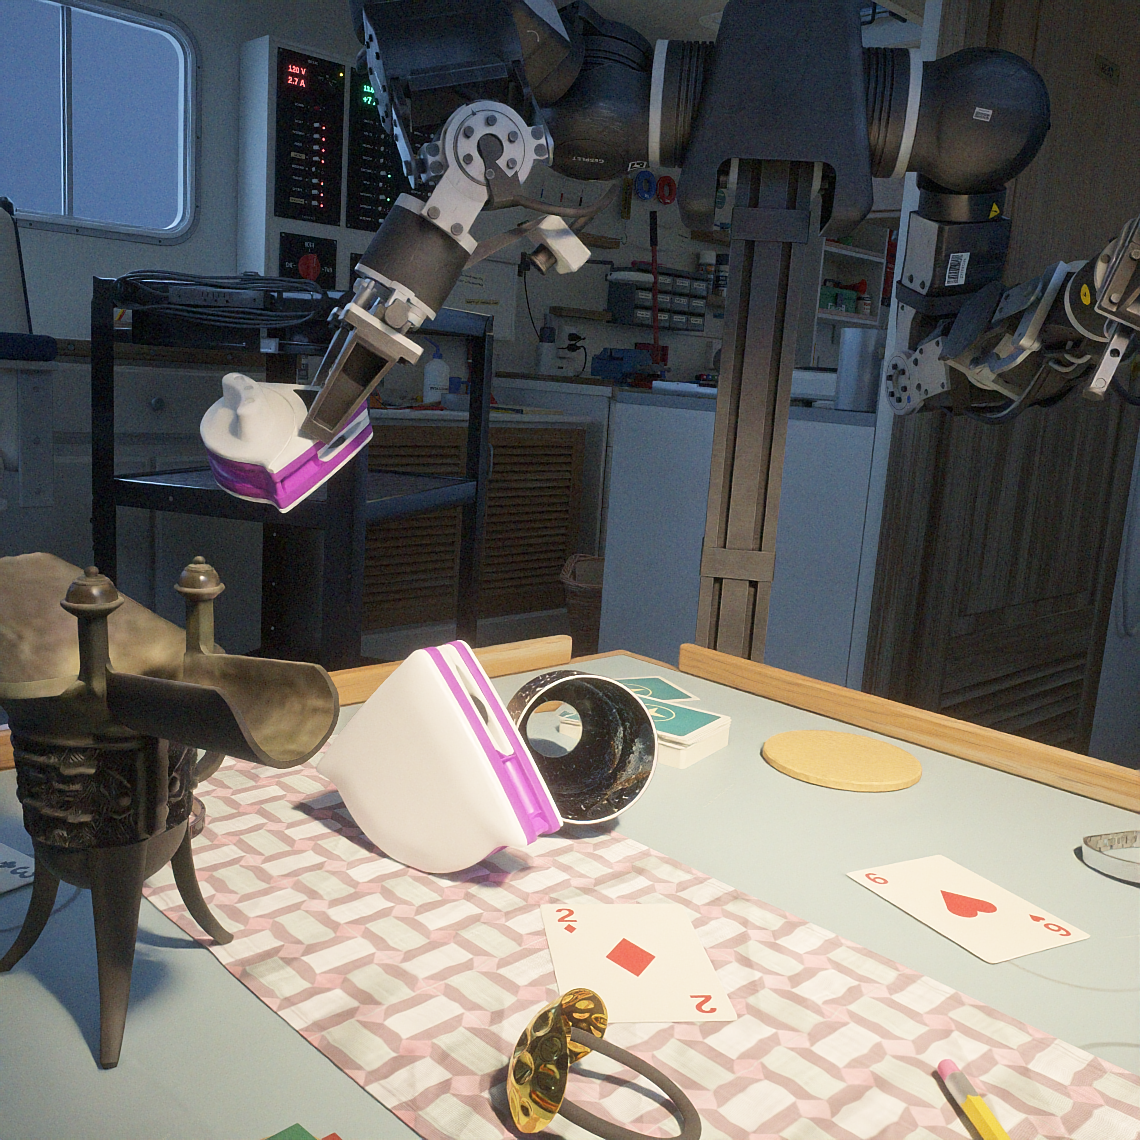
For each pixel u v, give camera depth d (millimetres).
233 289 2026
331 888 485
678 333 4724
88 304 3042
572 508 3668
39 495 2000
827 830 589
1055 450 2171
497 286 3811
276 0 3263
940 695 2011
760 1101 361
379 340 613
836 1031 403
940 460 1887
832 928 483
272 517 2091
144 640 410
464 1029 389
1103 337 738
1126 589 2632
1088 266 711
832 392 2106
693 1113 344
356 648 2120
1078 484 2273
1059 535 2253
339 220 3340
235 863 502
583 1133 340
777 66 860
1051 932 490
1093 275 702
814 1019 410
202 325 2132
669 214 4560
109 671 339
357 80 3302
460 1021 394
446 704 484
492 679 827
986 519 2023
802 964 449
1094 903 524
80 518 2610
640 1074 370
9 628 391
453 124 647
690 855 546
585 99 881
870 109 867
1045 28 1861
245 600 2947
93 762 353
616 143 902
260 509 2096
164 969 416
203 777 407
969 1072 384
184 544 2801
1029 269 1970
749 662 840
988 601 2086
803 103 862
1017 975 454
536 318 4173
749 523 950
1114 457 2385
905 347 996
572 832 561
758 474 942
